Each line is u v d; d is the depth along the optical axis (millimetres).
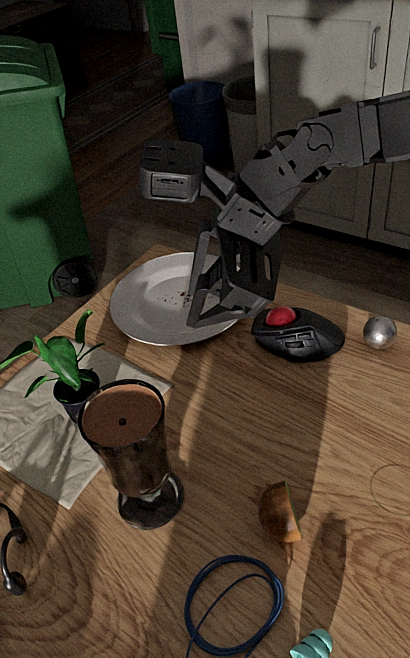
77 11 4894
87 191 2686
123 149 2999
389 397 648
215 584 510
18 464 631
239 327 764
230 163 2748
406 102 323
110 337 776
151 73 3874
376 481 570
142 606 503
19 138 1640
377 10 1501
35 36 3349
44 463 629
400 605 481
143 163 404
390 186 1811
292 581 505
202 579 512
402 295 1893
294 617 483
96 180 2762
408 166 1733
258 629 478
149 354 743
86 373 663
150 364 729
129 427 479
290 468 592
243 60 2512
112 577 525
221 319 493
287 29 1684
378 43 1552
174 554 535
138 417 486
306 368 695
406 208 1828
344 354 706
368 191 1862
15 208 1775
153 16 3183
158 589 512
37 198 1775
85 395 638
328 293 1941
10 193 1738
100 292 855
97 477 609
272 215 433
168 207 2493
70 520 574
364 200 1892
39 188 1755
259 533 542
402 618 473
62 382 657
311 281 2000
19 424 675
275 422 639
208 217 2395
